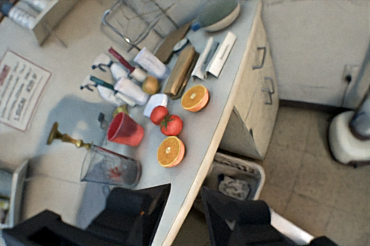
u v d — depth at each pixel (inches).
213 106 11.32
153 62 17.26
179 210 9.80
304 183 26.04
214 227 3.40
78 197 27.28
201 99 10.80
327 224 18.50
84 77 23.05
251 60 14.62
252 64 15.03
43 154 20.55
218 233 3.21
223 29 14.86
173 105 15.34
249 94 15.87
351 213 15.29
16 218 14.18
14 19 8.47
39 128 19.20
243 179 37.74
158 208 3.98
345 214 16.28
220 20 12.89
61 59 18.79
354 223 13.89
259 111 20.41
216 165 45.62
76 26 18.24
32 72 15.67
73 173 25.75
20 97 15.28
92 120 26.62
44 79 17.67
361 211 13.62
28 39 13.01
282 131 34.45
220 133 11.05
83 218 22.19
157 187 4.16
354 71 12.29
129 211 2.26
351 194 16.76
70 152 24.60
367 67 9.67
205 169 10.78
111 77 26.95
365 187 14.59
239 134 21.66
